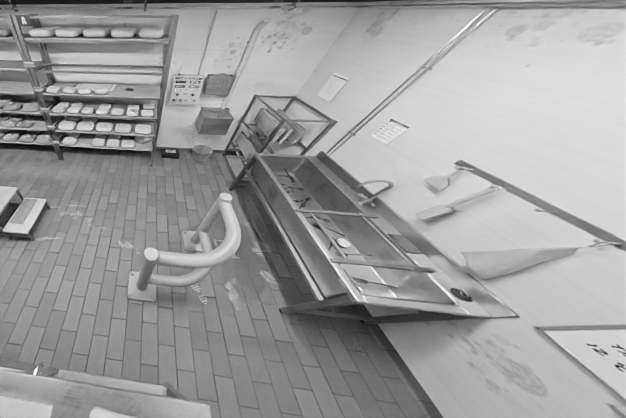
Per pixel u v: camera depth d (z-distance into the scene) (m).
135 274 1.833
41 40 1.962
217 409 1.228
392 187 1.442
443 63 1.288
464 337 1.109
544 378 0.890
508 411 0.964
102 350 1.443
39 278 1.832
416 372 1.275
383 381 1.318
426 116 1.342
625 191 0.776
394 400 1.254
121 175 2.969
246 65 2.332
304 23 1.986
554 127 0.921
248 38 2.131
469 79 1.178
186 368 1.369
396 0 1.523
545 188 0.928
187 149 3.425
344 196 1.702
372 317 1.478
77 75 2.647
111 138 3.077
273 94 2.553
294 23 1.995
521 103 1.008
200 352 1.433
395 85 1.526
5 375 0.852
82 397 0.803
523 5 0.993
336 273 1.204
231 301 1.683
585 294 0.826
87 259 1.970
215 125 2.658
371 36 1.726
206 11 1.999
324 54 2.165
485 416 1.023
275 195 1.863
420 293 1.206
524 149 0.988
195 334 1.512
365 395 1.271
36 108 2.598
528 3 0.979
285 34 2.070
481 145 1.114
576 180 0.864
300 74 2.341
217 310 1.633
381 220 1.490
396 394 1.274
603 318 0.791
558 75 0.924
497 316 1.007
